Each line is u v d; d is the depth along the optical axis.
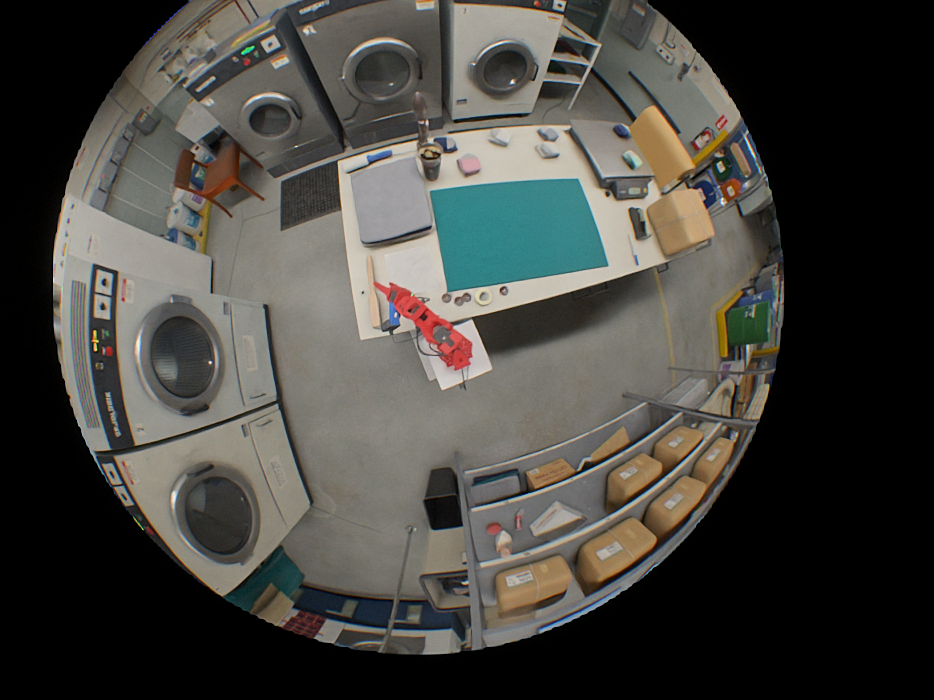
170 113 1.432
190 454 0.678
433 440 1.512
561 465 1.045
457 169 0.872
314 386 1.655
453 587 0.679
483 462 1.445
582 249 0.767
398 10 0.815
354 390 1.626
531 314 1.610
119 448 0.270
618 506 0.592
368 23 0.875
